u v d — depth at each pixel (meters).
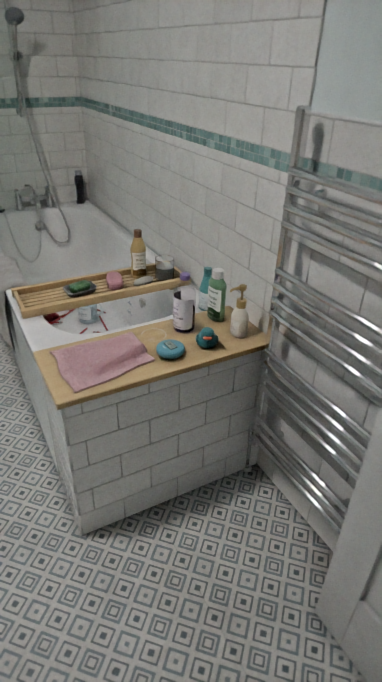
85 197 2.996
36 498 1.659
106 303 2.668
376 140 1.006
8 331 2.034
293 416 1.399
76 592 1.373
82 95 2.661
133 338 1.501
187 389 1.437
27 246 2.810
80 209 2.830
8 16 2.161
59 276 2.927
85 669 1.199
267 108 1.294
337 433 1.349
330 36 1.057
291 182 1.184
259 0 1.221
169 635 1.276
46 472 1.763
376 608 1.101
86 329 2.412
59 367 1.354
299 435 1.522
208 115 1.562
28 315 1.658
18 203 2.755
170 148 1.858
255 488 1.721
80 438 1.325
